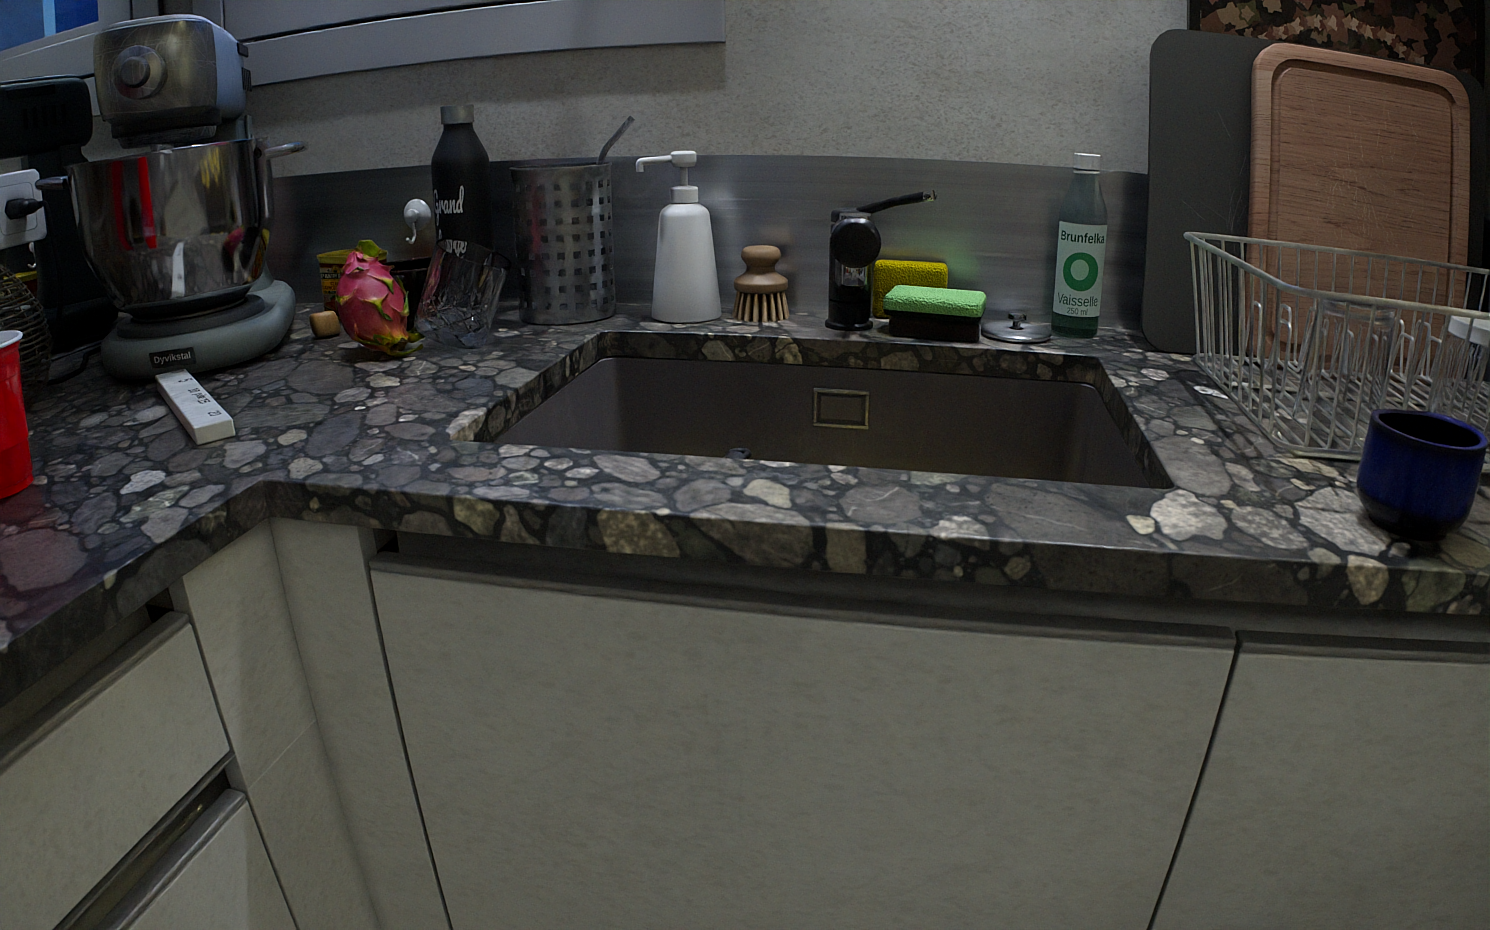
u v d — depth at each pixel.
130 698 0.513
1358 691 0.524
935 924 0.665
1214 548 0.506
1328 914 0.593
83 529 0.539
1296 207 0.852
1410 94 0.802
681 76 1.039
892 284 1.042
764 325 1.031
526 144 1.107
